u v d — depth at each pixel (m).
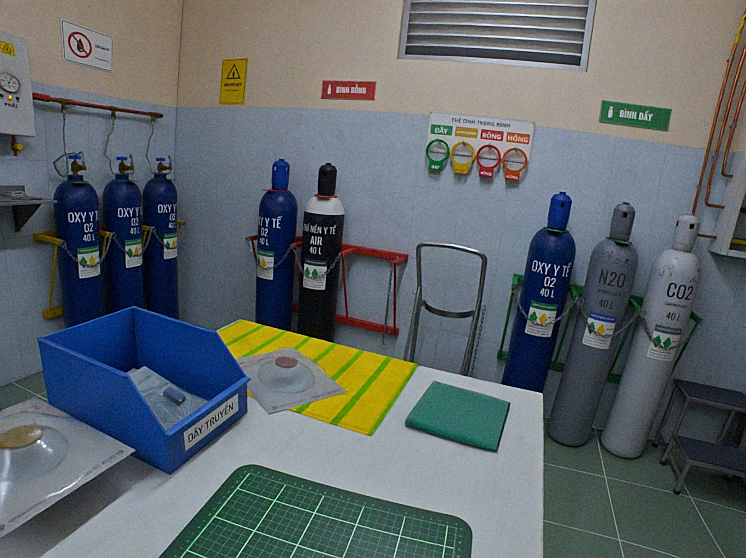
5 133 1.667
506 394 0.771
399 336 2.533
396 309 2.503
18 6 1.738
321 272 2.326
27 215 1.849
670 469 1.890
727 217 1.720
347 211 2.476
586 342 1.924
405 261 2.379
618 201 1.972
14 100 1.674
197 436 0.516
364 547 0.408
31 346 2.069
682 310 1.736
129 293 2.389
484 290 2.303
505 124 2.074
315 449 0.565
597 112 1.917
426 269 2.390
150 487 0.447
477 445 0.599
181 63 2.659
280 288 2.471
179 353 0.647
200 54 2.593
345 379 0.769
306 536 0.413
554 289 1.921
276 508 0.446
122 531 0.383
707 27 1.677
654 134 1.848
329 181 2.262
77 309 2.090
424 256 2.378
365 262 2.506
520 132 2.058
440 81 2.141
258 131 2.563
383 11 2.152
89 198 2.009
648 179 1.900
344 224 2.500
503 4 1.982
